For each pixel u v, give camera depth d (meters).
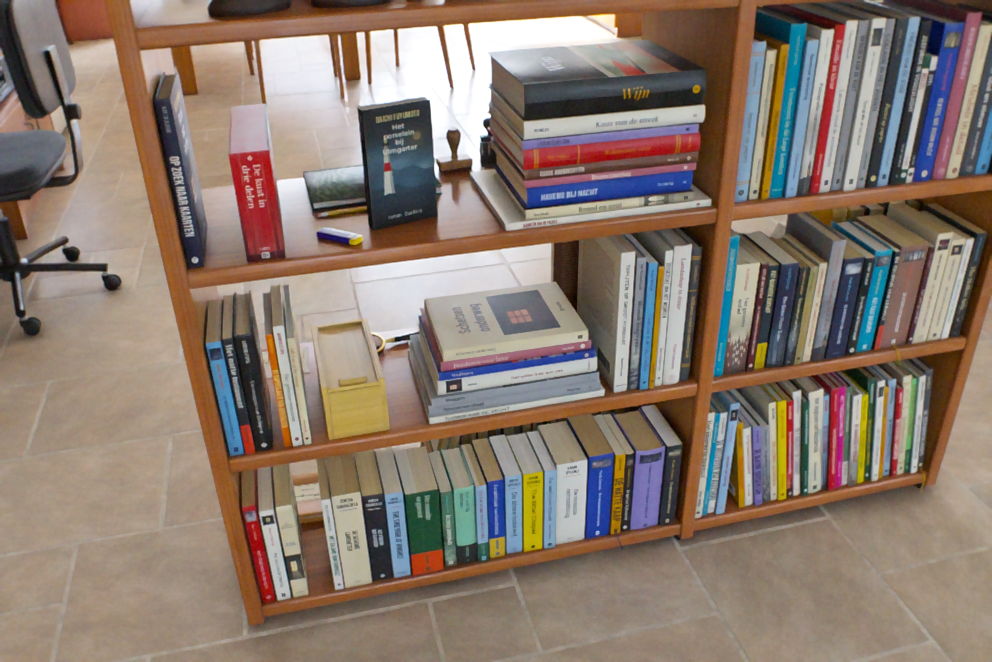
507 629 1.538
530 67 1.277
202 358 1.256
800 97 1.302
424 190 1.313
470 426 1.439
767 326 1.508
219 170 3.633
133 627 1.552
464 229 1.299
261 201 1.179
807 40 1.265
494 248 1.291
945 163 1.431
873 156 1.388
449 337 1.404
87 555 1.710
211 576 1.659
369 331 1.494
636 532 1.664
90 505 1.839
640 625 1.539
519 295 1.523
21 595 1.620
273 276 1.226
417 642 1.517
